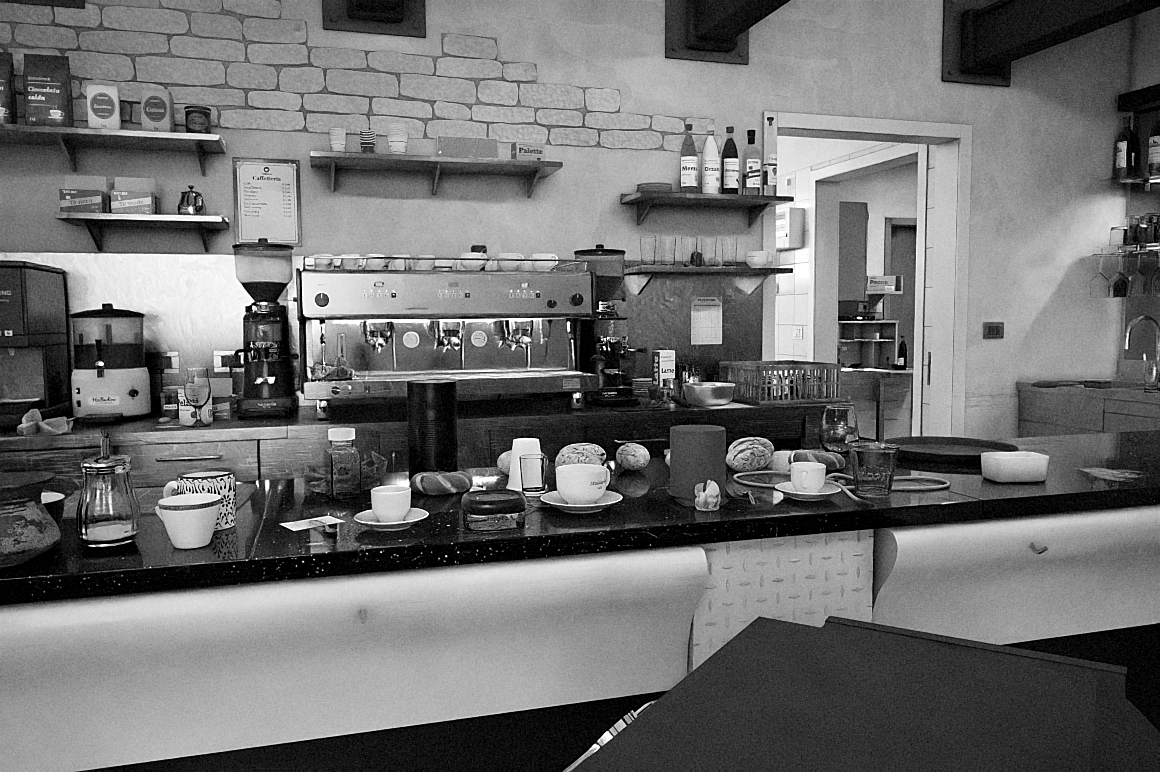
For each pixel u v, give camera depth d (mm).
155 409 3194
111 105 3010
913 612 1562
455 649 1317
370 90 3393
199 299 3272
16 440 2544
